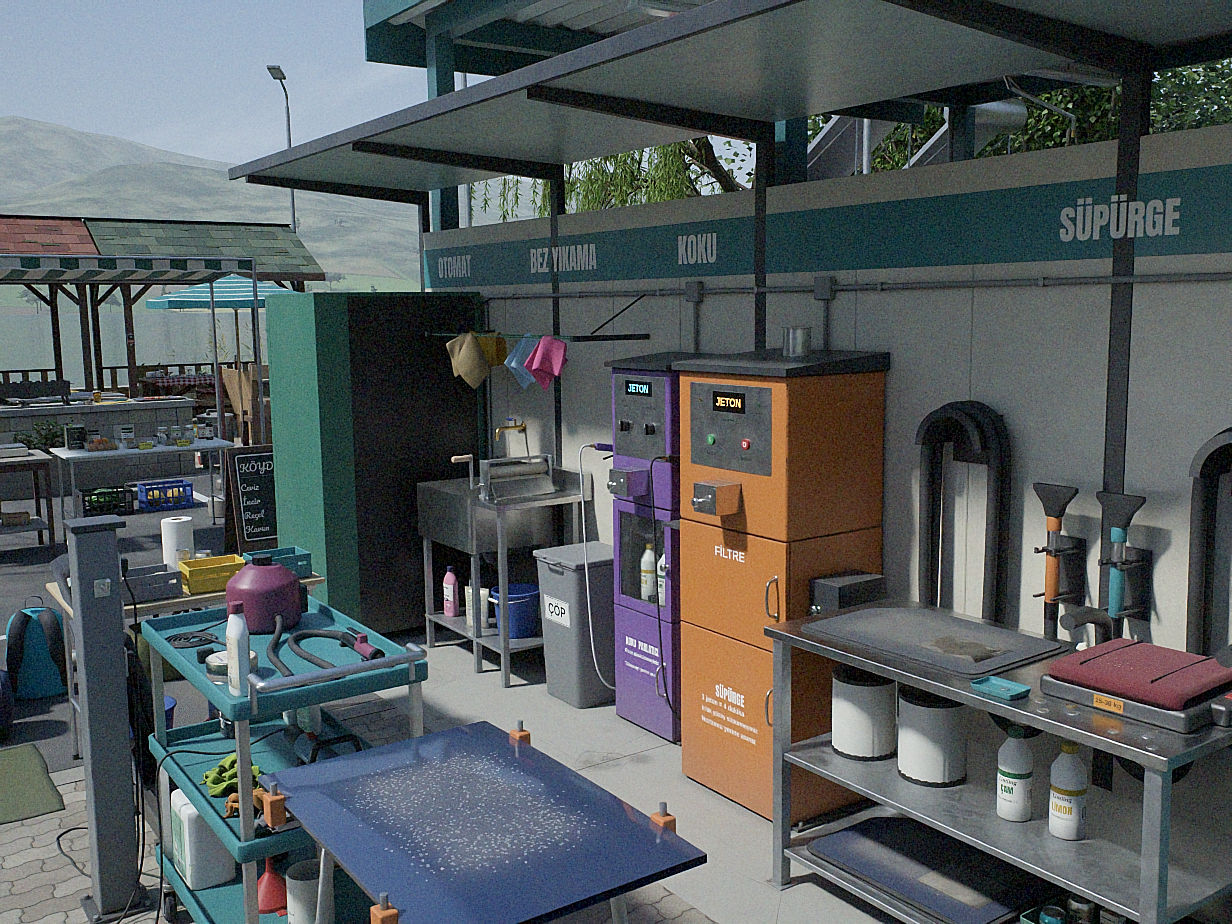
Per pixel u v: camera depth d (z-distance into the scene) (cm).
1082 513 334.2
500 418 614.6
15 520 832.8
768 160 430.7
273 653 294.7
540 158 537.0
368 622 596.7
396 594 604.2
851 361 377.8
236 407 1571.1
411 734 282.9
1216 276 295.0
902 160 1956.2
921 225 372.9
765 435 374.2
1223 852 279.6
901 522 390.6
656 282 491.6
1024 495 349.7
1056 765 286.5
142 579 416.6
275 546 818.5
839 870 333.3
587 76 360.1
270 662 293.4
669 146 1789.8
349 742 326.4
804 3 276.6
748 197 439.6
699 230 465.0
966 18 268.5
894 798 310.9
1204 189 297.7
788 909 335.3
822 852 339.4
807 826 385.2
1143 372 315.4
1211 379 300.4
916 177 373.1
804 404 369.6
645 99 394.7
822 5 278.1
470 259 626.7
